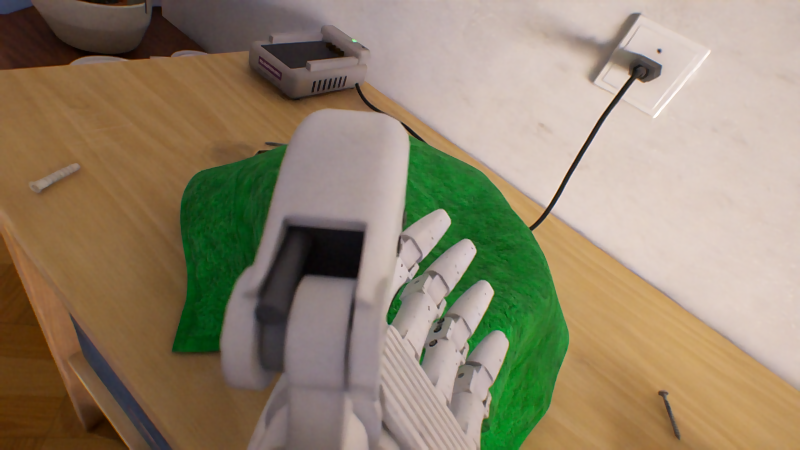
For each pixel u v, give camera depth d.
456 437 0.090
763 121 0.452
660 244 0.562
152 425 0.554
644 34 0.479
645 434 0.378
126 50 0.826
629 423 0.381
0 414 0.840
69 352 0.680
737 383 0.476
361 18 0.709
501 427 0.318
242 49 0.926
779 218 0.475
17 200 0.331
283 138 0.516
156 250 0.342
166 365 0.281
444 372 0.143
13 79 0.428
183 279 0.331
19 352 0.928
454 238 0.336
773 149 0.456
